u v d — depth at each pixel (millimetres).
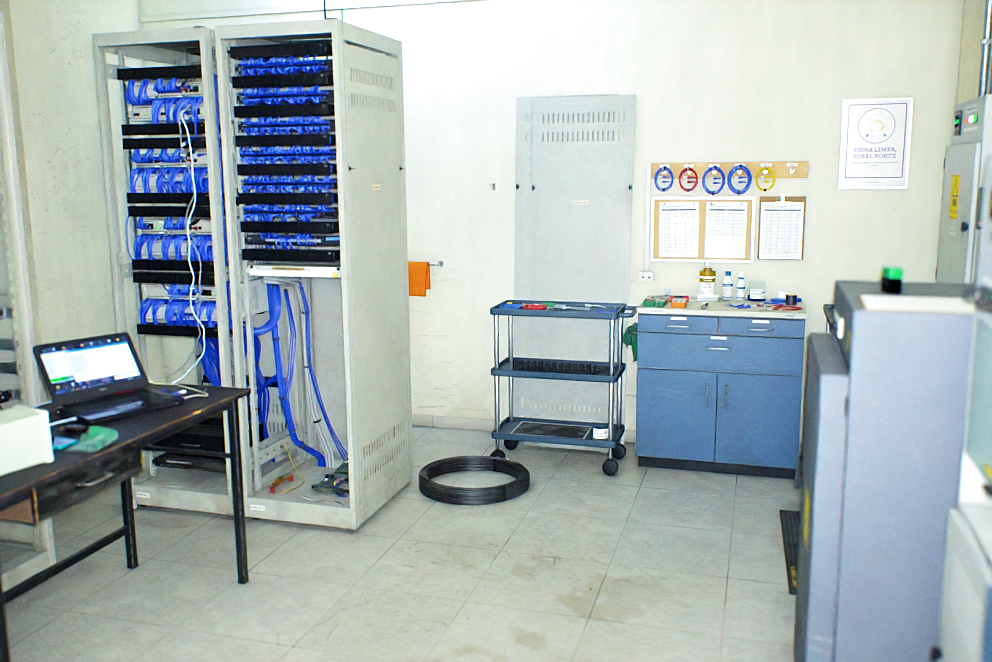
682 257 4832
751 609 3150
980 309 1716
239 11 5349
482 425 5336
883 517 2054
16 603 3250
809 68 4508
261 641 2968
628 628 3027
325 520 3874
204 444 4145
